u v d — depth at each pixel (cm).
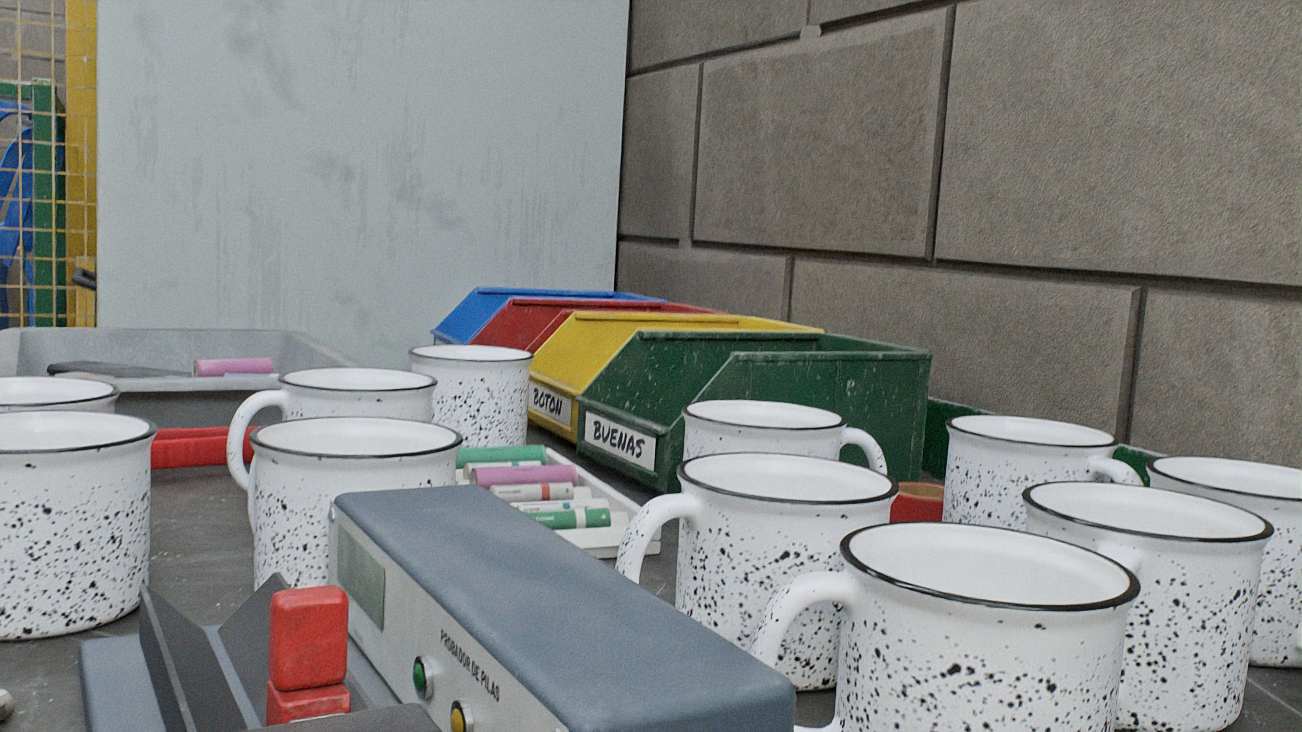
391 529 38.5
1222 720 41.6
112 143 113.6
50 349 103.9
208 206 118.3
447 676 31.7
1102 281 72.6
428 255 129.1
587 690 26.2
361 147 124.2
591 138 135.7
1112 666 33.0
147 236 116.1
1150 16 68.5
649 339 83.4
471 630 30.3
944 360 85.4
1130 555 39.9
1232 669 41.4
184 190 117.1
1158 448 67.9
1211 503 46.3
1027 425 65.9
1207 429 64.9
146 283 116.7
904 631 32.9
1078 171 73.4
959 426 64.5
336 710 27.0
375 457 45.4
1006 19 79.4
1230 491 48.6
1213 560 40.3
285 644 26.6
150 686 36.1
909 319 89.2
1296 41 60.1
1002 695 31.7
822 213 99.8
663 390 84.5
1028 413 77.5
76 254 251.6
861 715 34.4
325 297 124.7
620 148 137.6
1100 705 32.8
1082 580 37.0
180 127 116.1
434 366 78.4
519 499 65.0
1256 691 46.5
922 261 88.3
